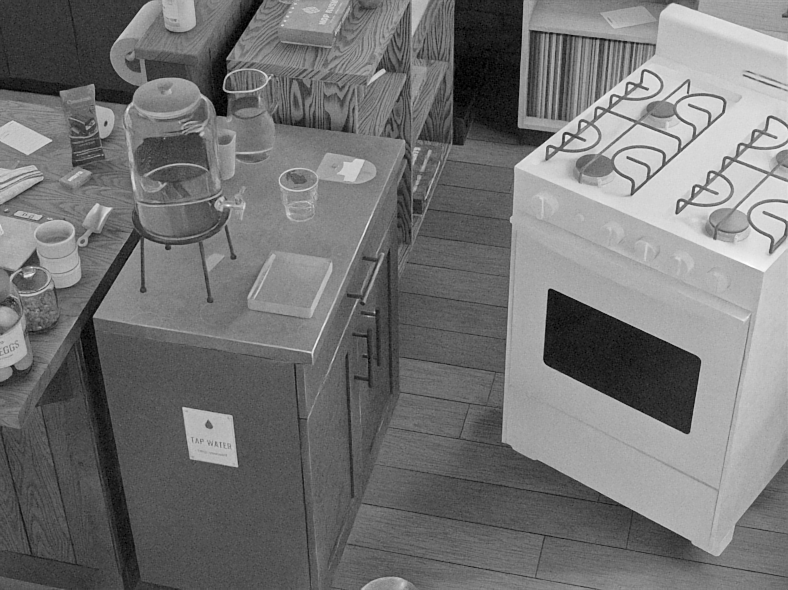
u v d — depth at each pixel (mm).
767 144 3389
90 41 4983
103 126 3475
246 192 3256
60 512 3378
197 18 3543
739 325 3122
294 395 2940
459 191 4786
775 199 3149
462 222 4660
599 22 4659
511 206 4721
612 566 3597
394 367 3790
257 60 3489
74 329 2993
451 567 3601
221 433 3058
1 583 3573
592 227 3245
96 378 3144
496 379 4109
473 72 5342
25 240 3149
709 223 3158
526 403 3698
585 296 3370
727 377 3221
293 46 3536
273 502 3158
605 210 3192
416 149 4677
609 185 3272
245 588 3369
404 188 4293
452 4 4502
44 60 5079
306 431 2999
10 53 5095
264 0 3710
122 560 3460
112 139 3493
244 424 3027
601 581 3562
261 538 3243
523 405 3709
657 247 3144
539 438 3737
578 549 3639
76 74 5084
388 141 3402
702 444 3378
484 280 4440
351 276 3080
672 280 3171
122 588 3497
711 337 3191
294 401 2950
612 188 3263
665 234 3120
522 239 3404
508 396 3728
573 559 3615
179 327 2913
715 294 3120
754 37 3489
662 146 3386
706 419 3328
